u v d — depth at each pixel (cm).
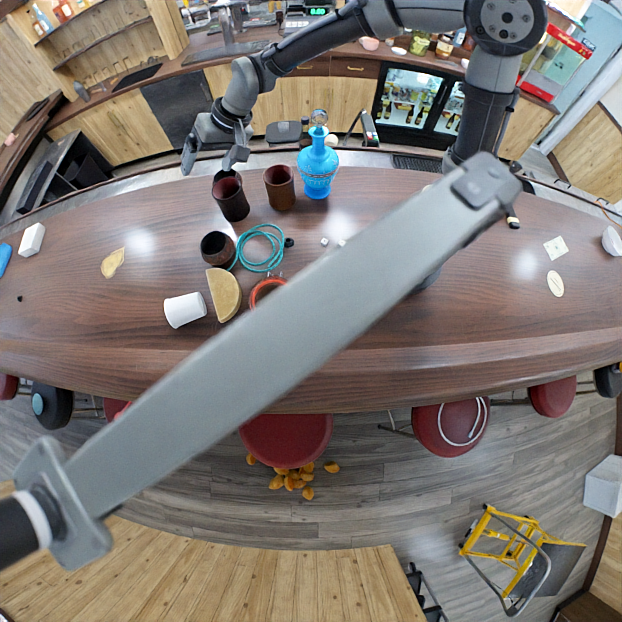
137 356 51.8
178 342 54.0
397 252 8.0
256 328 7.5
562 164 190.8
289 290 7.8
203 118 28.7
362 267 7.9
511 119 142.3
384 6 10.8
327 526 130.7
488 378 47.6
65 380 48.4
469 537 121.6
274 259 57.7
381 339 53.5
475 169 8.9
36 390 79.4
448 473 136.7
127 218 63.0
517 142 165.5
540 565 61.8
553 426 138.4
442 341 53.1
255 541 127.7
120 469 6.4
